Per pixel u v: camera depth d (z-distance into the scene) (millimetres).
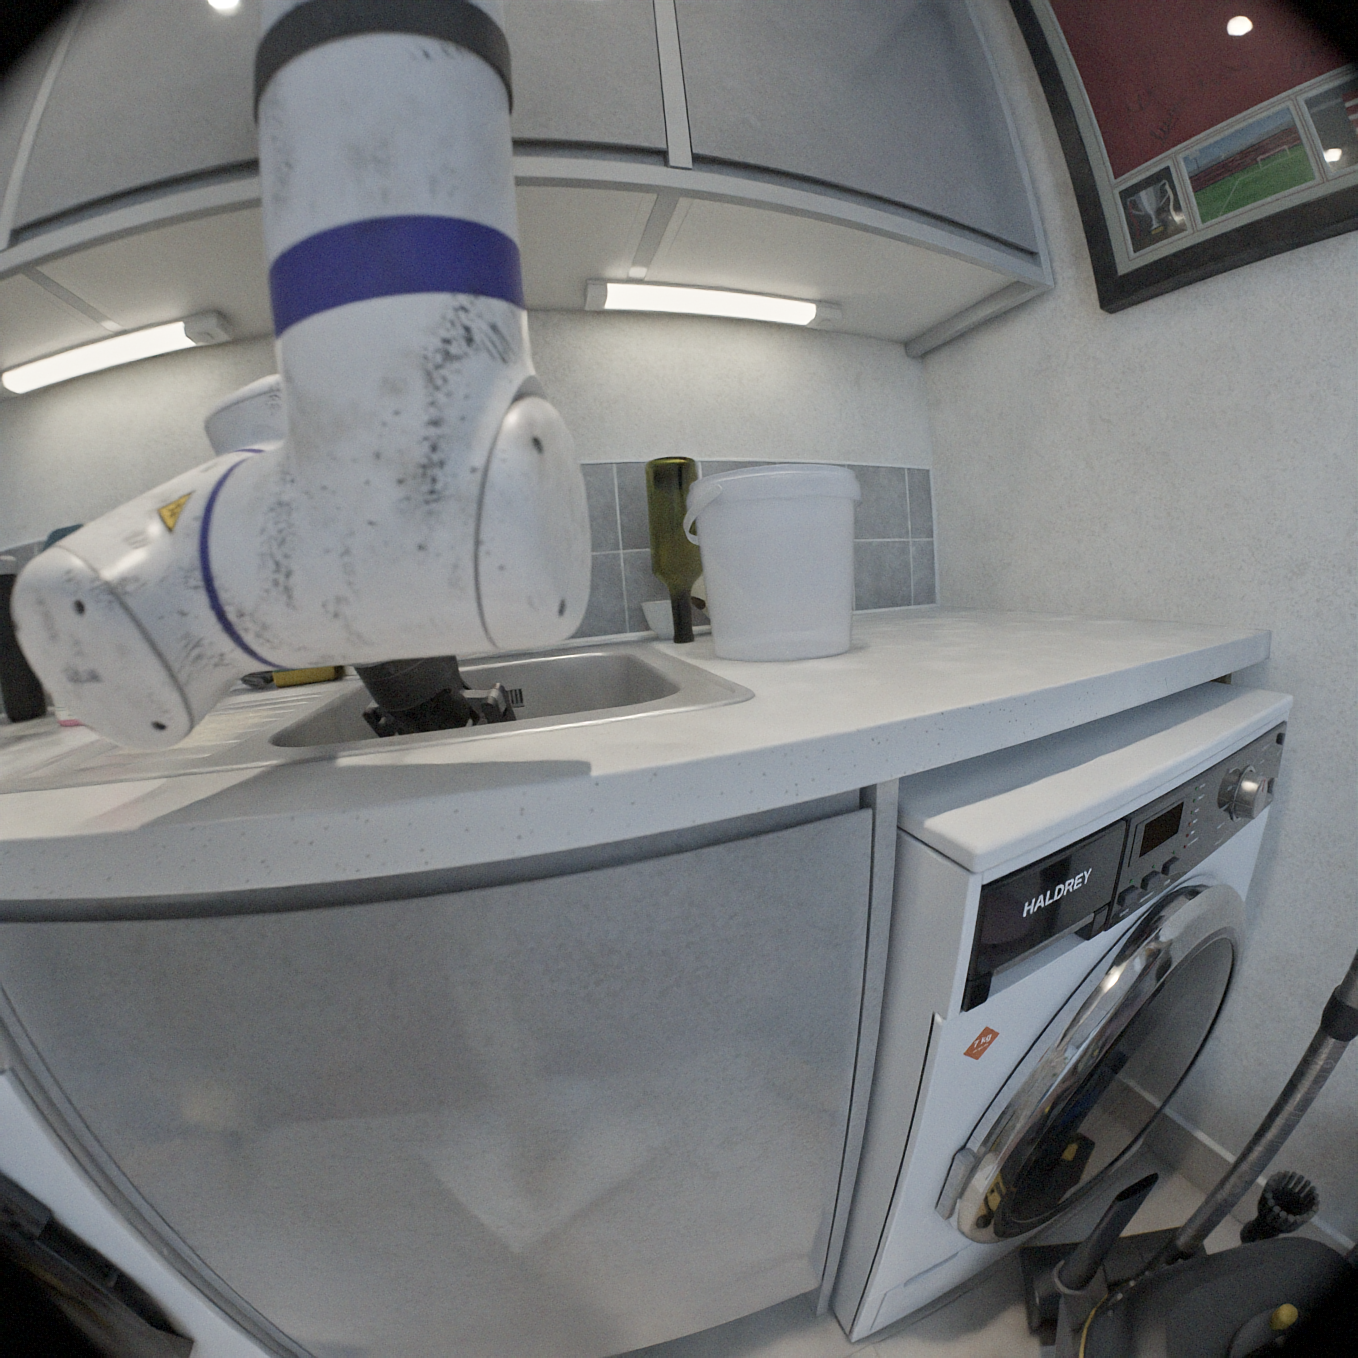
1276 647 468
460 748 302
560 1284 321
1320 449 376
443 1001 260
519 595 169
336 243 121
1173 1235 313
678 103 460
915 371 1007
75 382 558
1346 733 386
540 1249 308
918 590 1066
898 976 346
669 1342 444
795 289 775
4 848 158
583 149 456
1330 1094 329
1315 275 317
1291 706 427
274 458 167
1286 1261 188
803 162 513
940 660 461
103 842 179
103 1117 196
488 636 185
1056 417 740
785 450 947
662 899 289
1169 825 344
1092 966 351
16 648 502
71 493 589
